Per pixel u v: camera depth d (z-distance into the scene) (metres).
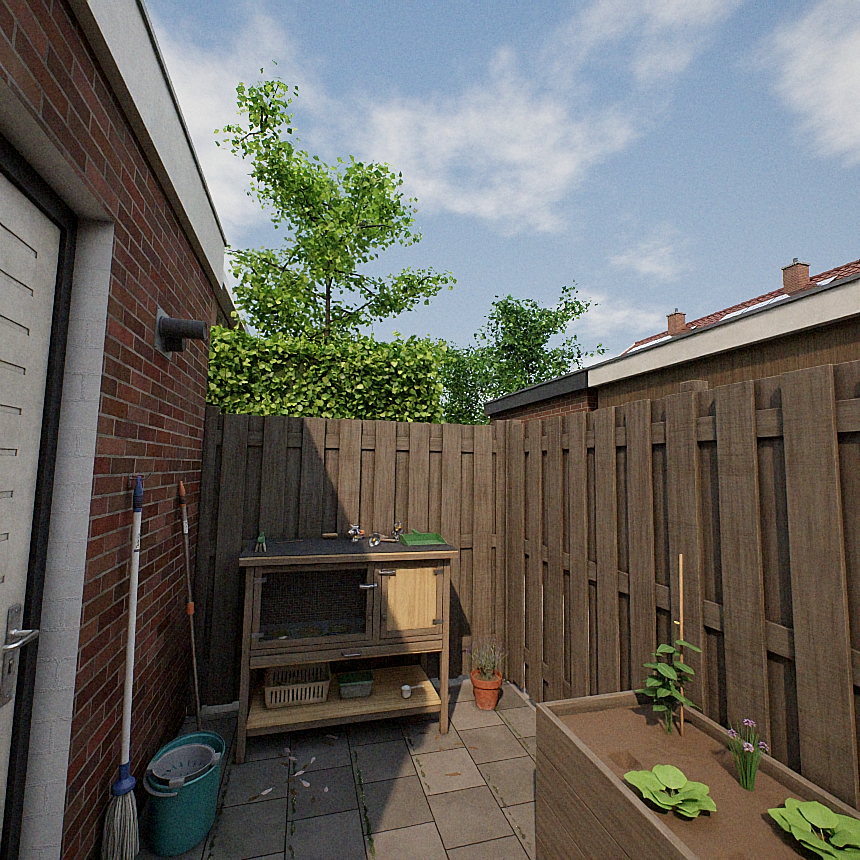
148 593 1.901
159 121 1.651
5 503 1.137
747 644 1.497
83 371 1.368
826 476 1.292
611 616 2.152
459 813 1.958
